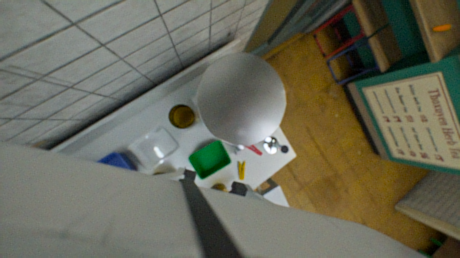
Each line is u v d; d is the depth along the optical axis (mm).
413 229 2071
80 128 420
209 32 372
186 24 293
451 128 1082
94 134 432
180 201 54
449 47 952
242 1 337
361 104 1562
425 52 1134
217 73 282
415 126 1264
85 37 196
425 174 2051
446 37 941
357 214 1841
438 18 916
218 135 290
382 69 1230
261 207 70
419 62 1072
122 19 204
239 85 292
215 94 283
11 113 234
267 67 302
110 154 444
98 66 254
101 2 171
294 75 1544
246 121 300
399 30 1226
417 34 1157
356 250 61
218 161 563
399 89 1208
